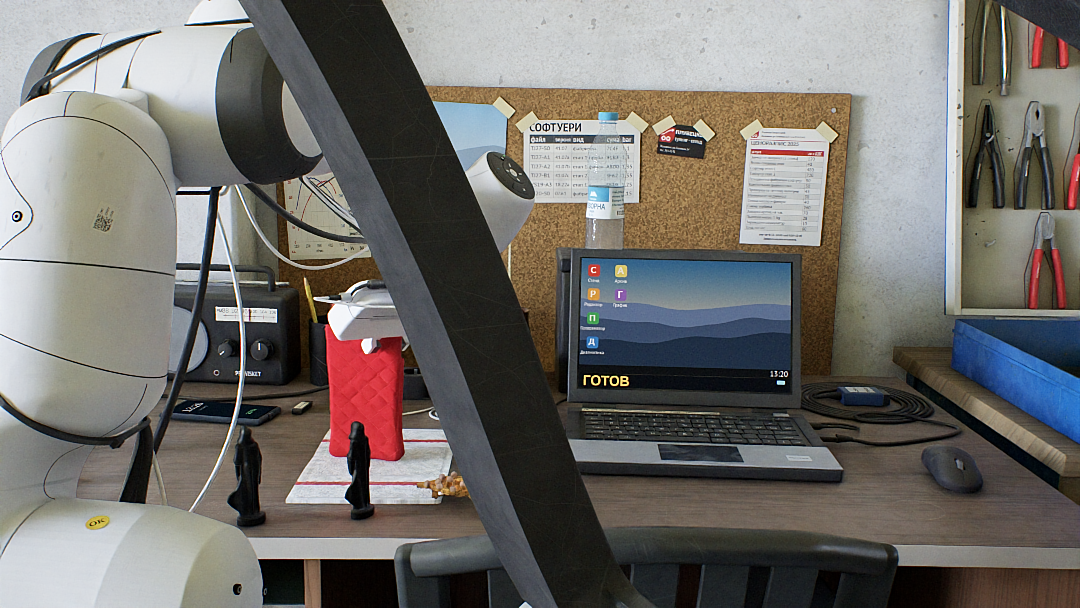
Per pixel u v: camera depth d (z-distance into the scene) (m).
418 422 1.509
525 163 1.865
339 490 1.226
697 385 1.531
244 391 1.654
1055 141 1.814
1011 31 1.815
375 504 1.198
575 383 1.537
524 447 0.514
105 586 0.570
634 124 1.856
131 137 0.617
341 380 1.312
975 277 1.806
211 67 0.663
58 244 0.588
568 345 1.661
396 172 0.469
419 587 0.993
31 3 1.688
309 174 0.887
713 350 1.536
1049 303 1.808
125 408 0.614
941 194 1.906
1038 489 1.295
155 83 0.668
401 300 0.531
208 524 0.611
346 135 0.470
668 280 1.548
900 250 1.923
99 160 0.602
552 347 1.930
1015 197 1.810
